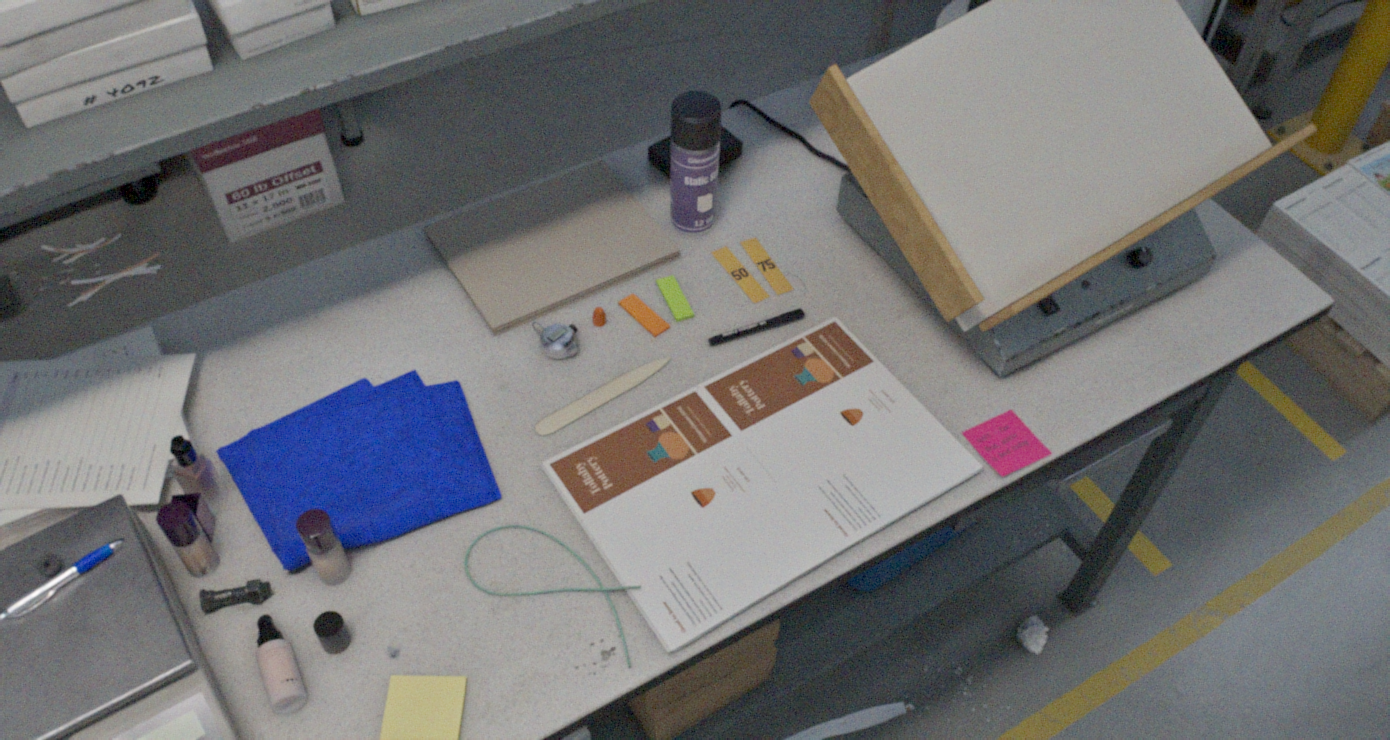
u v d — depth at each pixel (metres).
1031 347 1.412
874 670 2.149
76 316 2.664
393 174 2.991
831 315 1.500
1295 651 2.185
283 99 1.069
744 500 1.302
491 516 1.298
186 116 1.049
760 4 3.506
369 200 2.927
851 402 1.394
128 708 1.074
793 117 1.755
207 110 1.054
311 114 2.690
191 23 1.045
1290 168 3.077
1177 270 1.496
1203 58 1.466
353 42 1.123
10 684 1.063
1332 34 3.490
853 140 1.343
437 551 1.268
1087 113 1.431
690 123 1.439
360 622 1.214
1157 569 2.295
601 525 1.278
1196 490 2.416
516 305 1.483
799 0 3.523
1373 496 2.412
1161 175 1.430
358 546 1.271
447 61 1.135
